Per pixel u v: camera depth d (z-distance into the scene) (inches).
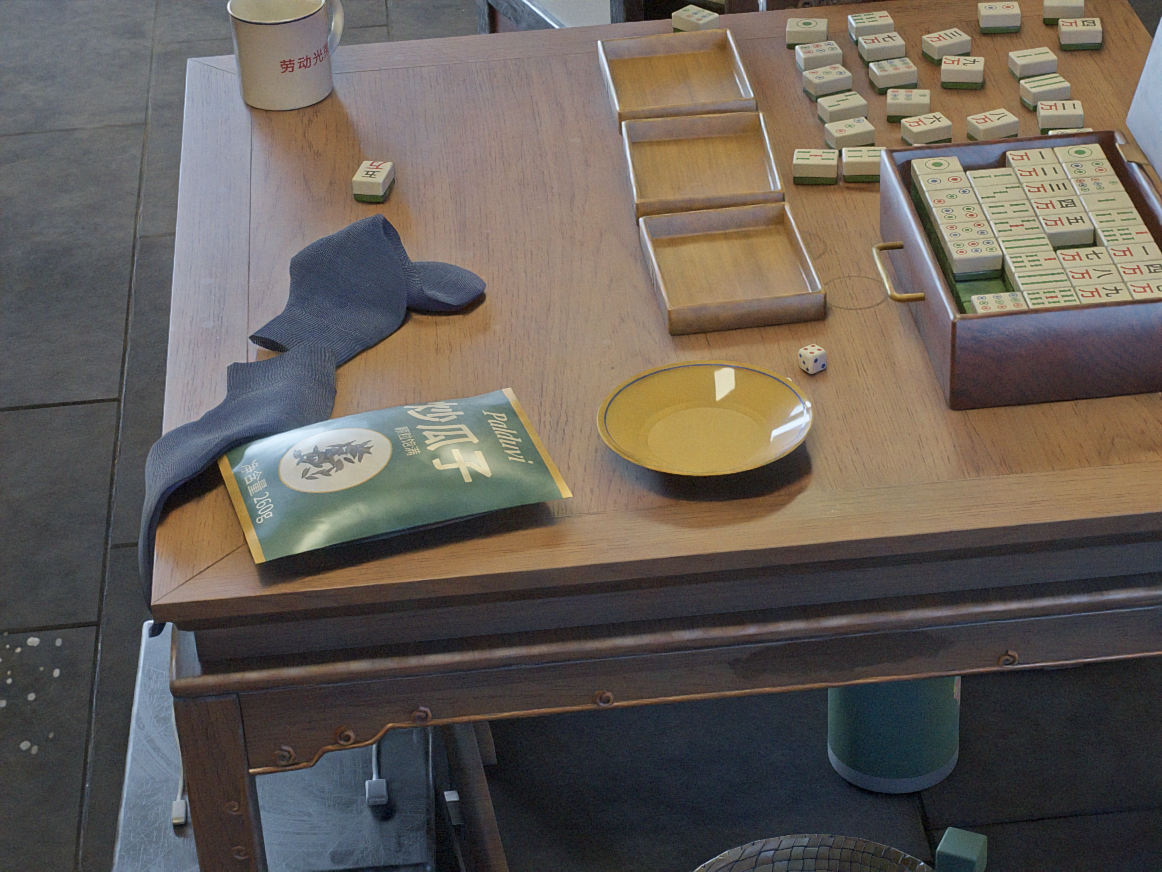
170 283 147.39
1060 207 80.49
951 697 107.53
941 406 76.77
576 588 71.97
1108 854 105.35
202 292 84.33
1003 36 97.41
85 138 162.95
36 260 150.27
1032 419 75.97
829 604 73.49
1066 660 74.36
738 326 80.81
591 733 113.12
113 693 116.94
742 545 71.46
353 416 74.96
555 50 98.18
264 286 84.49
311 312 82.20
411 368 79.90
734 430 75.75
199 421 77.27
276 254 86.21
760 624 72.92
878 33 97.10
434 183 89.83
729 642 72.94
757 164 89.41
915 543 71.71
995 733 111.81
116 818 109.95
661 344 80.38
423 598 71.19
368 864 80.04
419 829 81.25
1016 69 93.86
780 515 72.55
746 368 77.13
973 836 104.17
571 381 78.86
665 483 74.13
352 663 72.33
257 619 71.56
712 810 108.65
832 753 109.97
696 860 106.19
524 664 72.73
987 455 74.54
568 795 109.84
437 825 93.27
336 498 71.59
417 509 71.54
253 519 71.84
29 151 161.82
